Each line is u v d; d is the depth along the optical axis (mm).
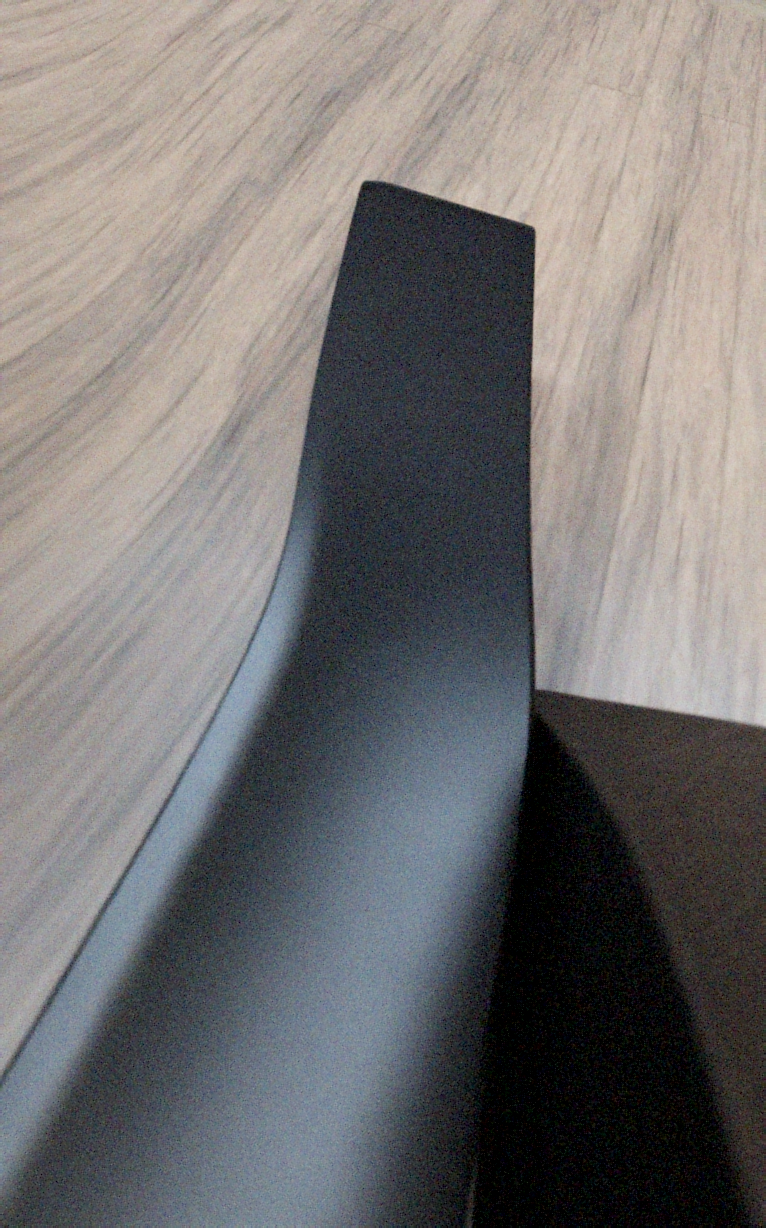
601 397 149
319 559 64
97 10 199
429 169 185
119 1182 52
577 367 153
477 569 70
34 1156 51
